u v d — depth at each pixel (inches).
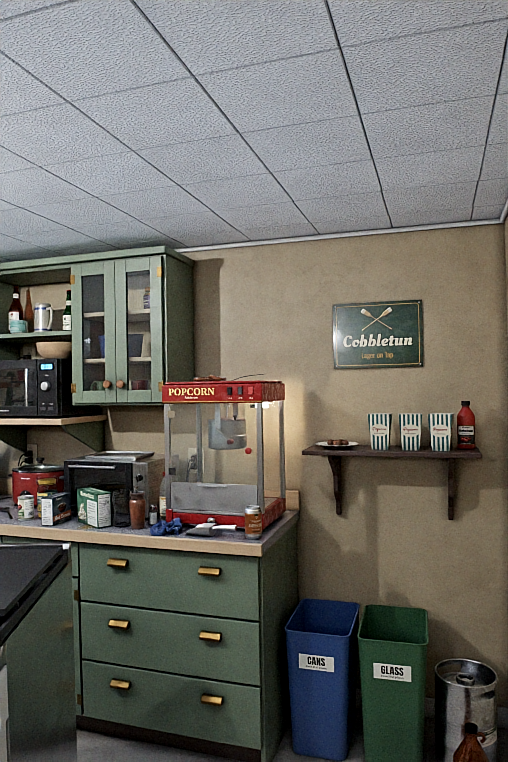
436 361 99.87
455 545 98.75
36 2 40.16
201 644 87.79
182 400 94.52
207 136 63.19
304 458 107.05
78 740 94.70
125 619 91.88
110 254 104.57
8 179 74.74
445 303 99.43
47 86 51.93
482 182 78.90
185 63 48.67
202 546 86.38
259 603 85.42
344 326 104.56
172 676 89.30
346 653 87.68
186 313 110.58
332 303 105.53
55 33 43.89
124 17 42.19
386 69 50.04
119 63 48.38
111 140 63.73
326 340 105.85
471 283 98.12
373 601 103.02
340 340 104.77
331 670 88.08
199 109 56.91
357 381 104.08
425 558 100.28
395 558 101.87
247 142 65.33
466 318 98.36
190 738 91.71
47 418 107.54
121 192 80.95
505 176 76.68
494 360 96.95
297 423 107.49
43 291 125.10
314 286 106.58
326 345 105.85
